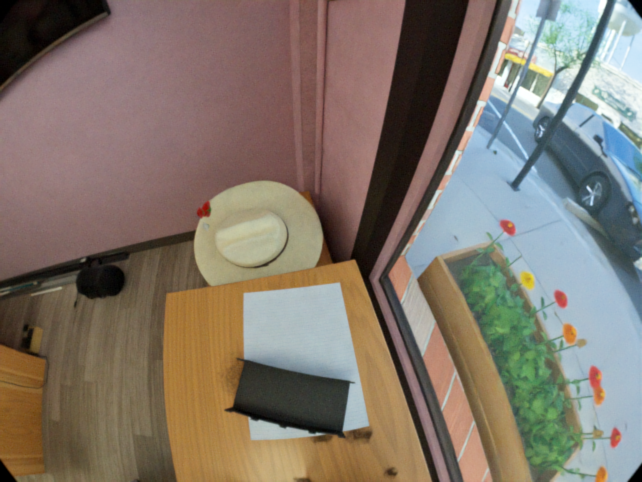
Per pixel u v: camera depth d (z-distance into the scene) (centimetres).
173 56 53.9
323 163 86.5
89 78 43.1
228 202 62.2
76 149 61.7
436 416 43.9
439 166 34.1
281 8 51.4
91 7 21.2
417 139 31.3
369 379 34.2
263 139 97.8
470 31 15.5
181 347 35.6
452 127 27.1
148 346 94.6
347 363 35.9
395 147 33.1
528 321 45.0
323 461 25.0
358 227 59.6
